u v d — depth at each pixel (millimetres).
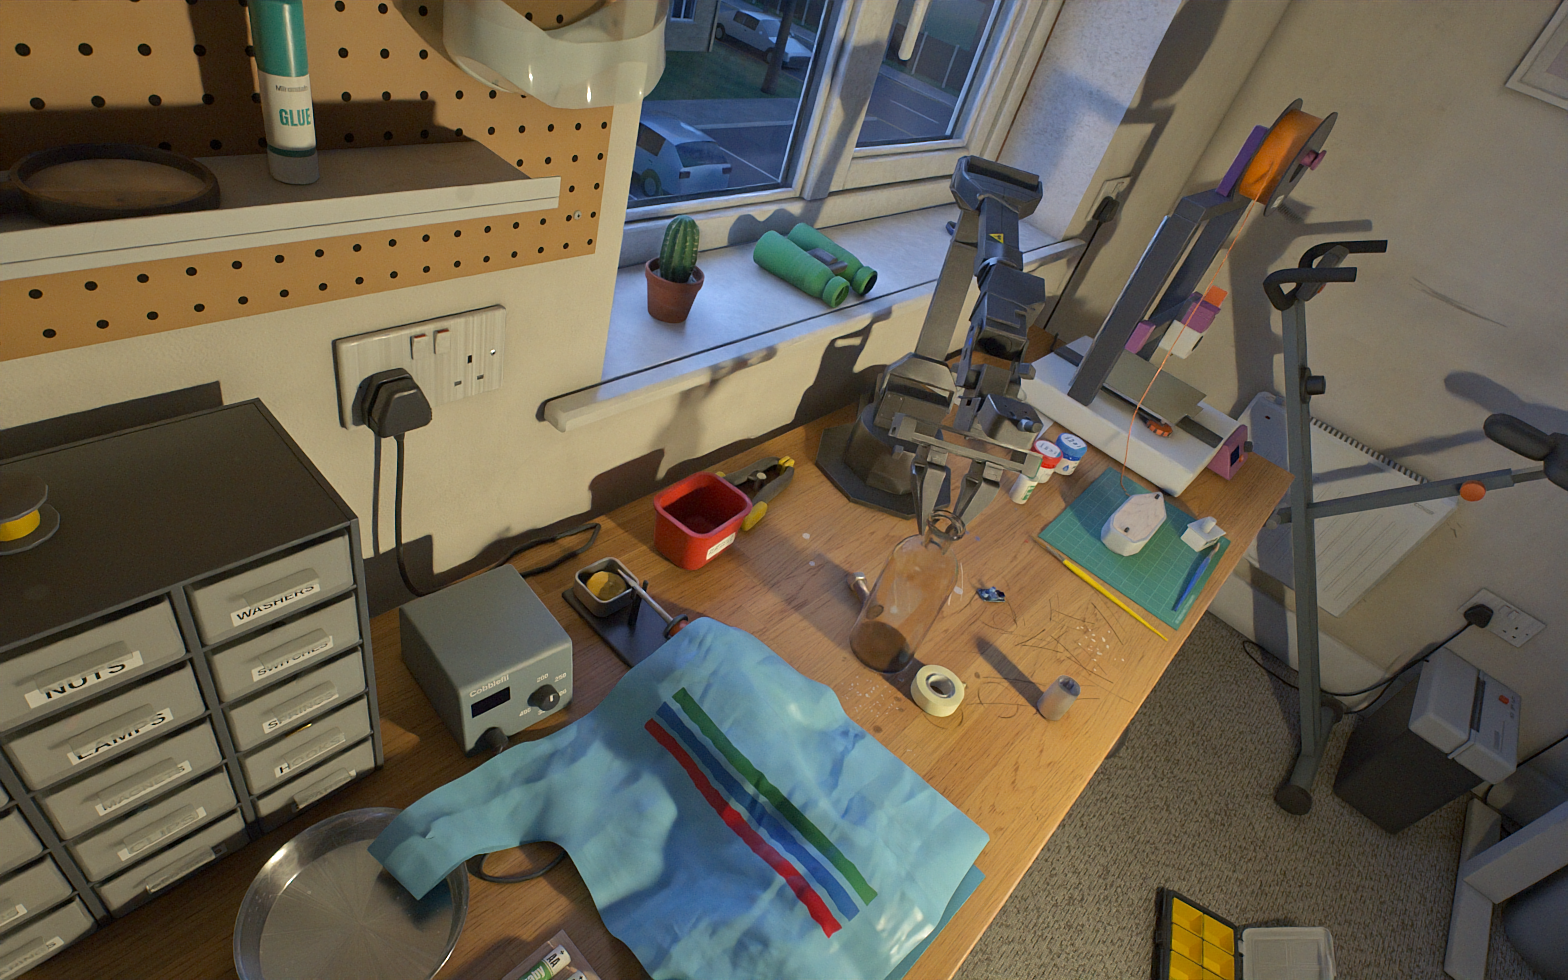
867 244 1364
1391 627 2116
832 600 968
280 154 444
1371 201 1846
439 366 686
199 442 514
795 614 936
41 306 441
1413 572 2040
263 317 560
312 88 475
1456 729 1739
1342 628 2198
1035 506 1226
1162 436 1375
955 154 1569
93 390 508
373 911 590
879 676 896
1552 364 1730
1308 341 2025
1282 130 1145
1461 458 1895
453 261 616
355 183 475
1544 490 1811
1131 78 1462
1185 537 1245
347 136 505
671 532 920
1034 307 834
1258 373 2126
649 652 835
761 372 1099
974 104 1551
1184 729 2023
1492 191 1702
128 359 513
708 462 1141
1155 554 1203
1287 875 1761
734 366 974
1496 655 1978
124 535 448
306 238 427
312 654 537
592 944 620
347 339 613
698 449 1100
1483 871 1788
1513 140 1652
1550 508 1814
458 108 547
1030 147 1626
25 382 478
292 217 415
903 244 1406
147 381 529
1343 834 1888
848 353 1255
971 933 698
